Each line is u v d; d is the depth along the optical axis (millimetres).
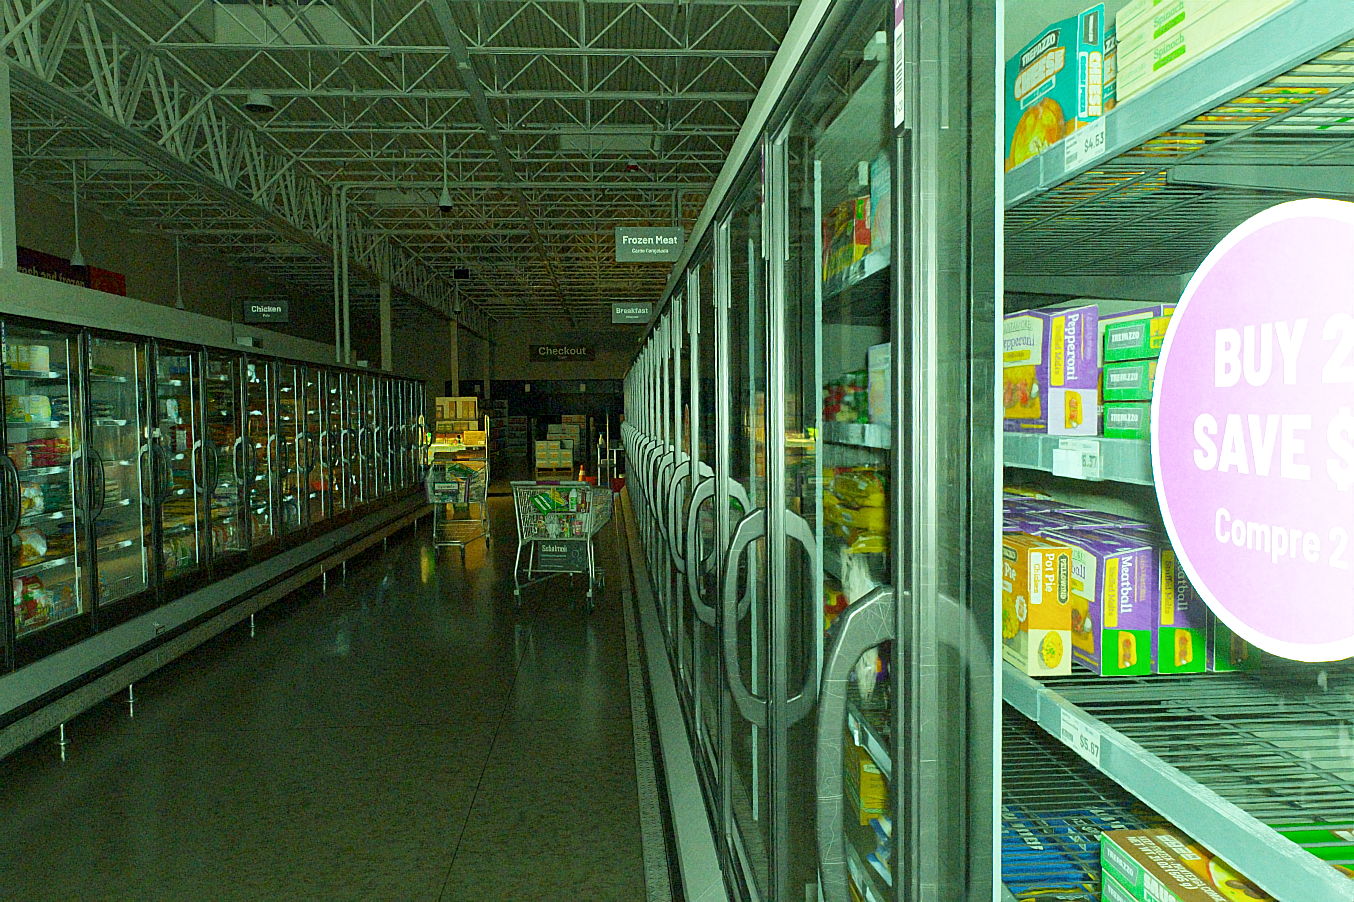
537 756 4556
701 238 2825
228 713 5265
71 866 3499
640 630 6001
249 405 7849
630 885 3311
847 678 949
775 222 1644
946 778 853
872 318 1067
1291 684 972
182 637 6160
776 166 1640
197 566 6812
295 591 8766
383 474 12455
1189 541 489
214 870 3456
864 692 1125
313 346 13232
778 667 1679
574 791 4133
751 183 1915
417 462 14746
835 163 1227
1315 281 399
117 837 3735
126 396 5841
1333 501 391
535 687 5690
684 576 3795
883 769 1051
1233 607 455
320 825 3822
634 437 7969
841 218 1200
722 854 2500
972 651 787
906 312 905
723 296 2410
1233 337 452
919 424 888
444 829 3772
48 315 4991
